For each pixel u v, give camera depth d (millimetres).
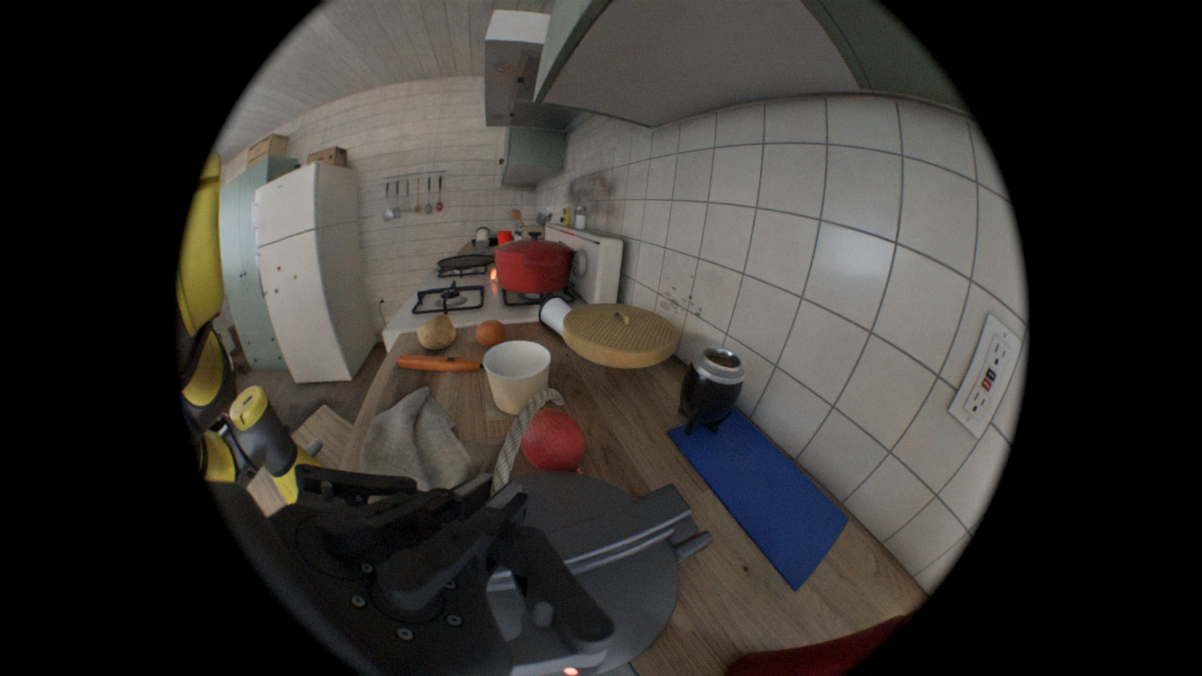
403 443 215
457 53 897
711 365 290
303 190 667
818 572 110
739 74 197
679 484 254
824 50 75
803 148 213
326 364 1164
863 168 147
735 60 169
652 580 123
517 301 738
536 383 327
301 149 747
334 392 1188
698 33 138
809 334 262
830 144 175
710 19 109
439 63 951
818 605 71
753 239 330
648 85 294
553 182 1416
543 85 312
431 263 1916
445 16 467
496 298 747
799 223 254
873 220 157
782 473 250
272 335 924
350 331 1379
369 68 610
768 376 326
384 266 1715
